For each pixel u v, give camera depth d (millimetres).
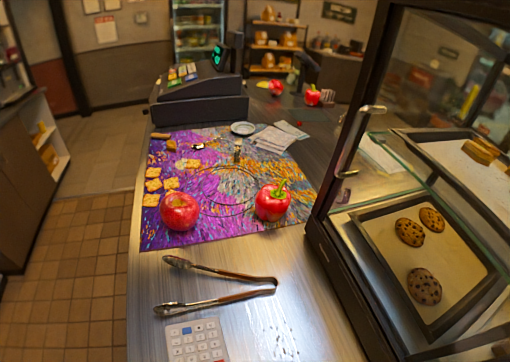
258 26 2934
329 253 407
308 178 669
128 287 387
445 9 127
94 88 2875
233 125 855
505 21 85
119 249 1404
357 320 325
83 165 2082
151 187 593
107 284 1203
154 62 2921
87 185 1858
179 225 452
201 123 904
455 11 119
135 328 329
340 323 354
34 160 1384
